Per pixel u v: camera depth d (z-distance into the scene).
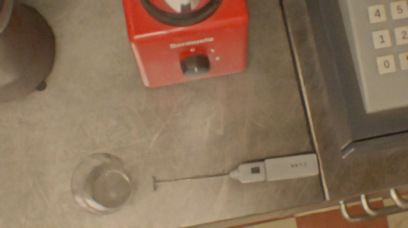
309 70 0.973
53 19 0.991
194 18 0.817
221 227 1.593
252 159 0.945
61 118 0.959
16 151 0.948
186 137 0.952
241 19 0.833
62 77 0.972
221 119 0.958
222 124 0.956
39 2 0.997
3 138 0.953
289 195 0.934
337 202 1.547
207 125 0.956
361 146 0.865
